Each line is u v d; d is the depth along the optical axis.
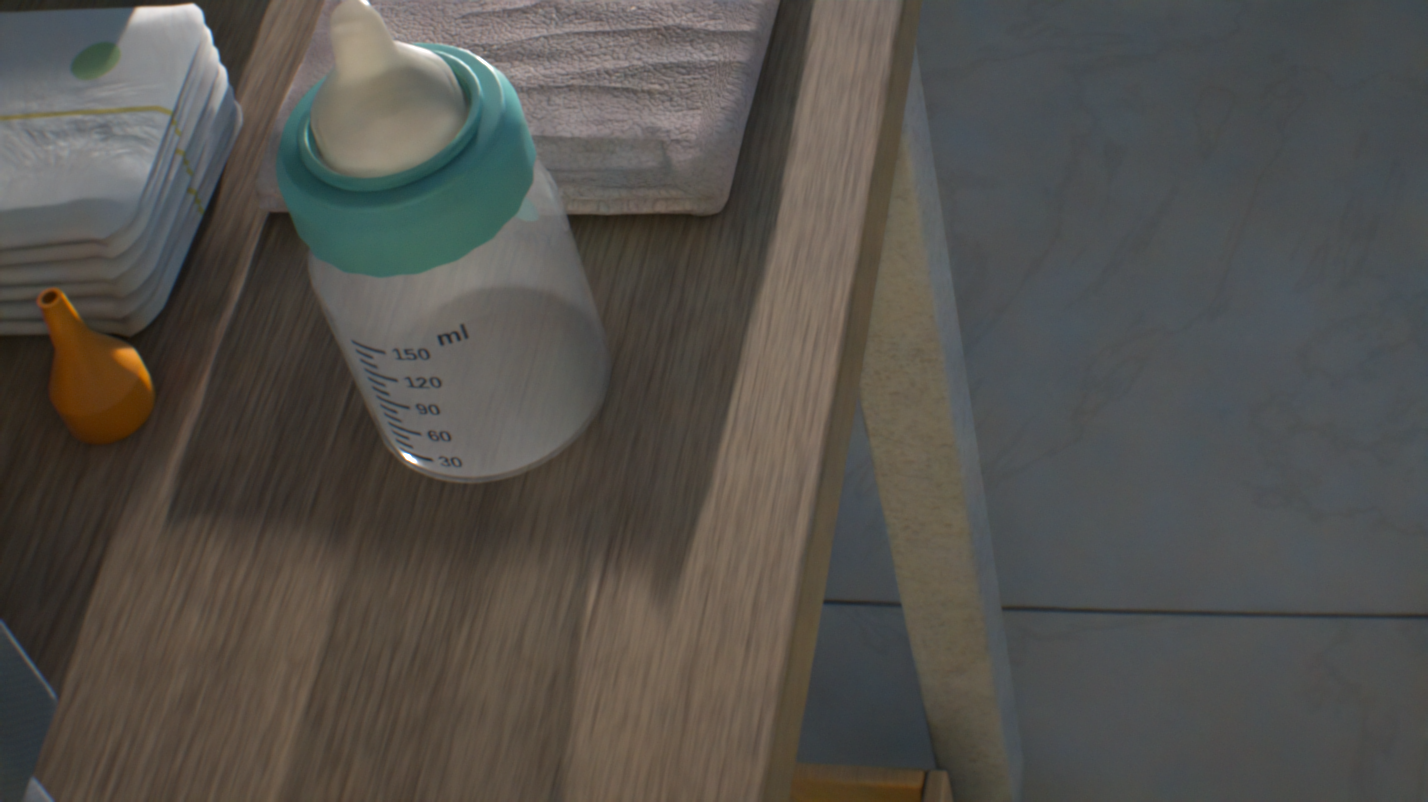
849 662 1.384
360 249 0.505
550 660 0.524
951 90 1.728
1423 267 1.532
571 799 0.496
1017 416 1.499
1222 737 1.305
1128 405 1.491
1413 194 1.580
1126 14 1.758
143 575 0.559
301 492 0.571
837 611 1.412
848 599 1.418
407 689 0.524
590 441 0.569
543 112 0.641
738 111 0.632
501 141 0.510
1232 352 1.508
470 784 0.503
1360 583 1.363
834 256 0.601
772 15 0.662
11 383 0.614
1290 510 1.411
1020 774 1.281
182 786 0.513
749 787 0.492
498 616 0.535
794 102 0.645
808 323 0.586
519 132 0.516
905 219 0.918
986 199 1.643
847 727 1.351
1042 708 1.339
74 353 0.579
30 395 0.610
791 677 0.516
